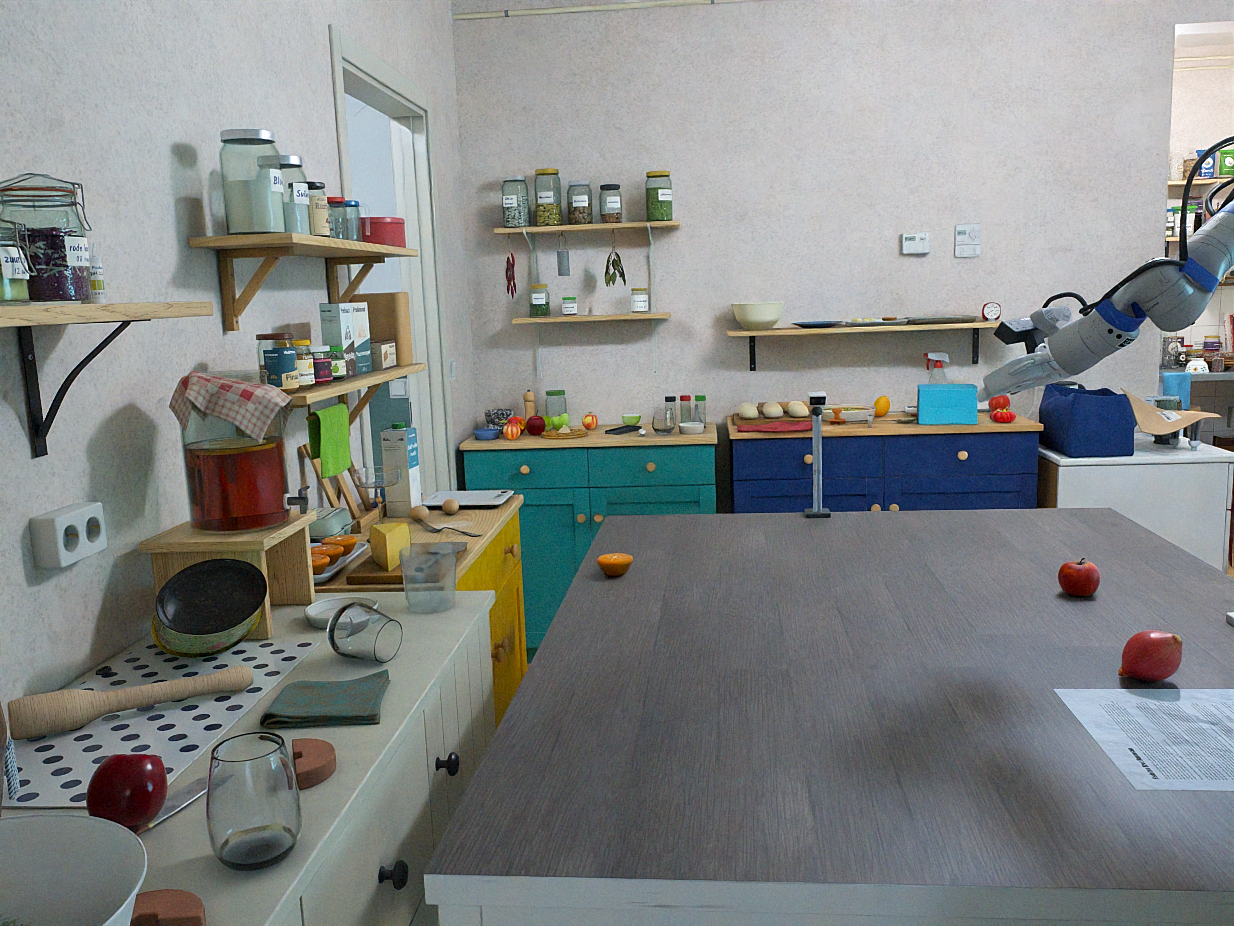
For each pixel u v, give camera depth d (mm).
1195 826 1081
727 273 4147
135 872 802
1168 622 1709
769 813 1142
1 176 1419
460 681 1695
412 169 3637
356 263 2623
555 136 4114
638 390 4255
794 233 4100
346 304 2351
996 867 1020
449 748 1614
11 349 1431
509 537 2704
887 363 4154
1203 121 5643
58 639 1518
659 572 2132
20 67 1465
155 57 1831
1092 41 3894
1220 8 3839
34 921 855
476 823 1145
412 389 3781
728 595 1955
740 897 1017
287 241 1904
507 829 1130
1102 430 3578
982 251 4052
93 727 1358
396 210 3696
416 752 1434
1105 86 3916
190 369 1929
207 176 2014
